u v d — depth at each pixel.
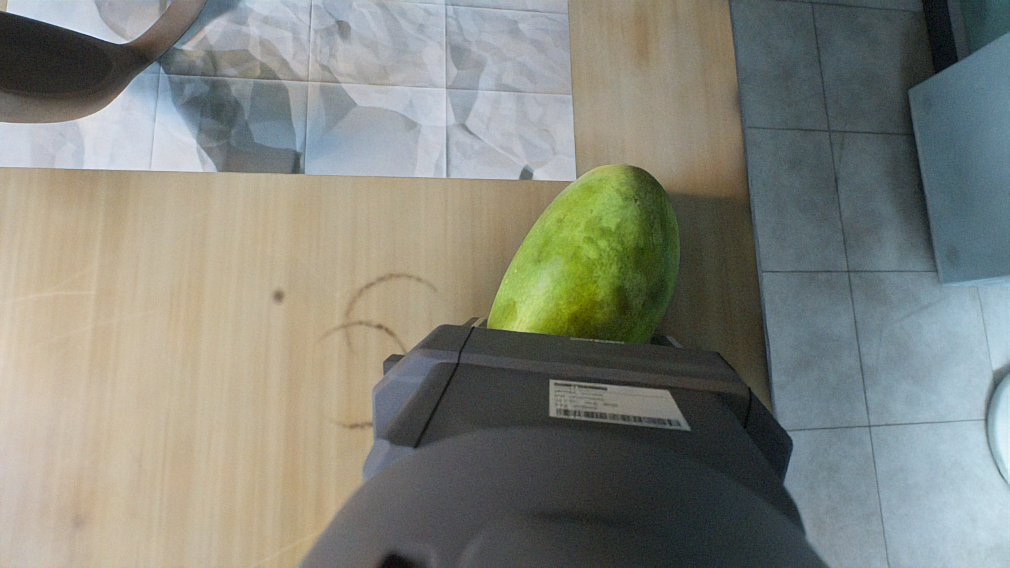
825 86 1.178
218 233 0.209
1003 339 1.137
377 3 0.236
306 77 0.225
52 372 0.192
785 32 1.186
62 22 0.213
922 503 1.043
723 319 0.236
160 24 0.216
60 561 0.182
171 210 0.208
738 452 0.083
